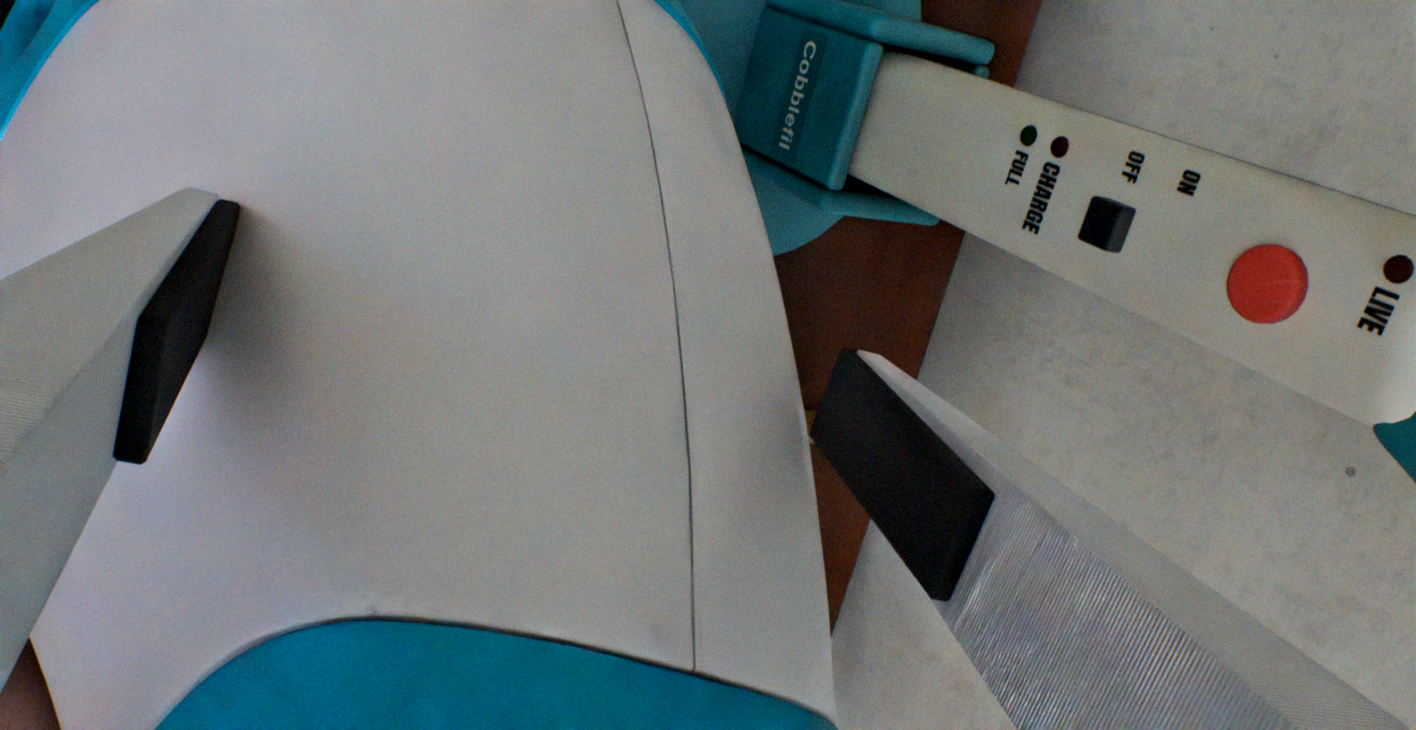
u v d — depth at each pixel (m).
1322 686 0.068
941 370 0.507
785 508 0.107
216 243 0.089
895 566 0.529
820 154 0.319
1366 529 0.349
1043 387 0.458
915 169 0.297
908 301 0.451
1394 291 0.195
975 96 0.284
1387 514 0.344
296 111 0.106
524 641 0.080
